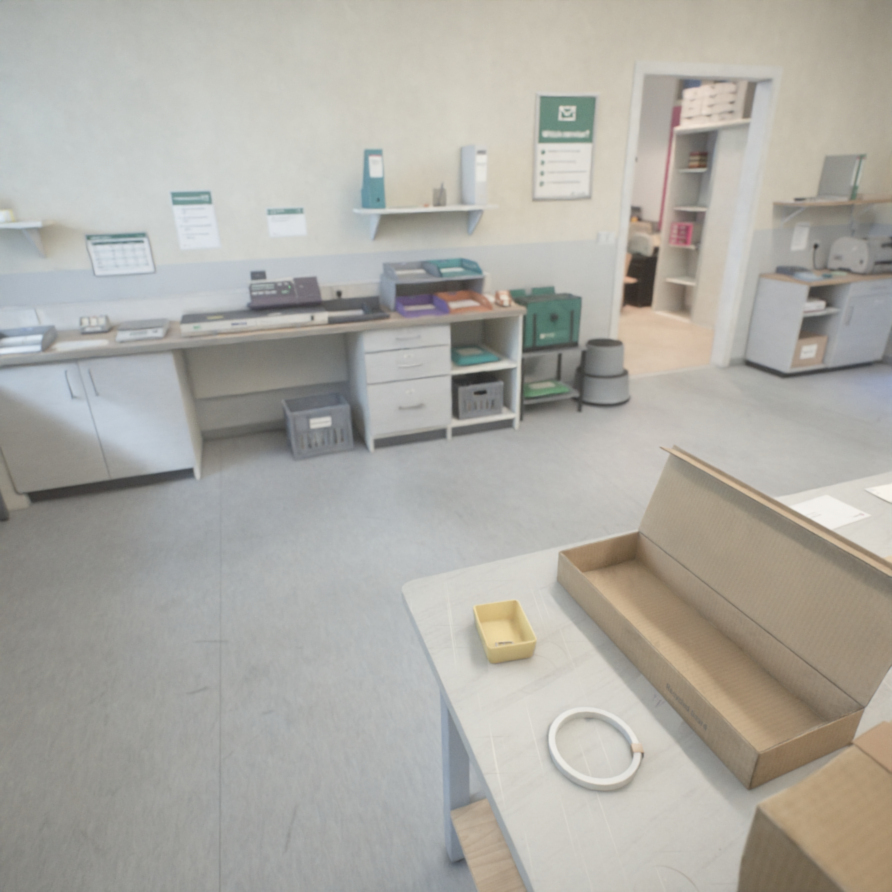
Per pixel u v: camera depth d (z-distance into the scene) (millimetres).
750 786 763
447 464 3436
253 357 3691
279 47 3159
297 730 1791
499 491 3127
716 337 5018
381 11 3246
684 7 3769
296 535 2779
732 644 1000
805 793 493
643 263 7101
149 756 1720
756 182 4428
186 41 3022
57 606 2345
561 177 3931
